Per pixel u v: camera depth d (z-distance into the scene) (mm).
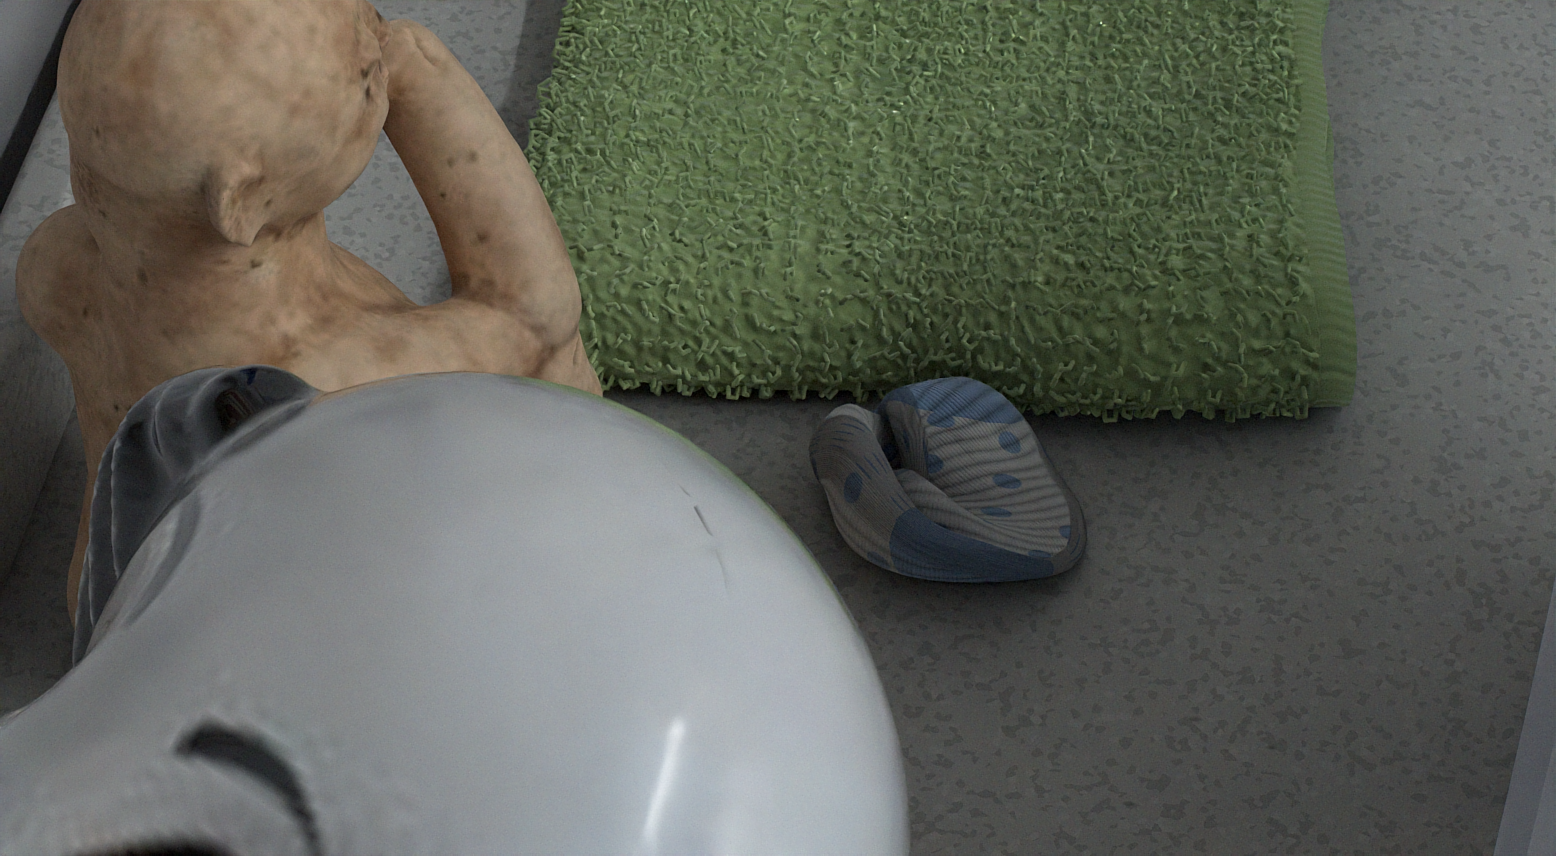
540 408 269
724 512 264
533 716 245
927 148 626
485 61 696
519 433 265
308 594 254
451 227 521
